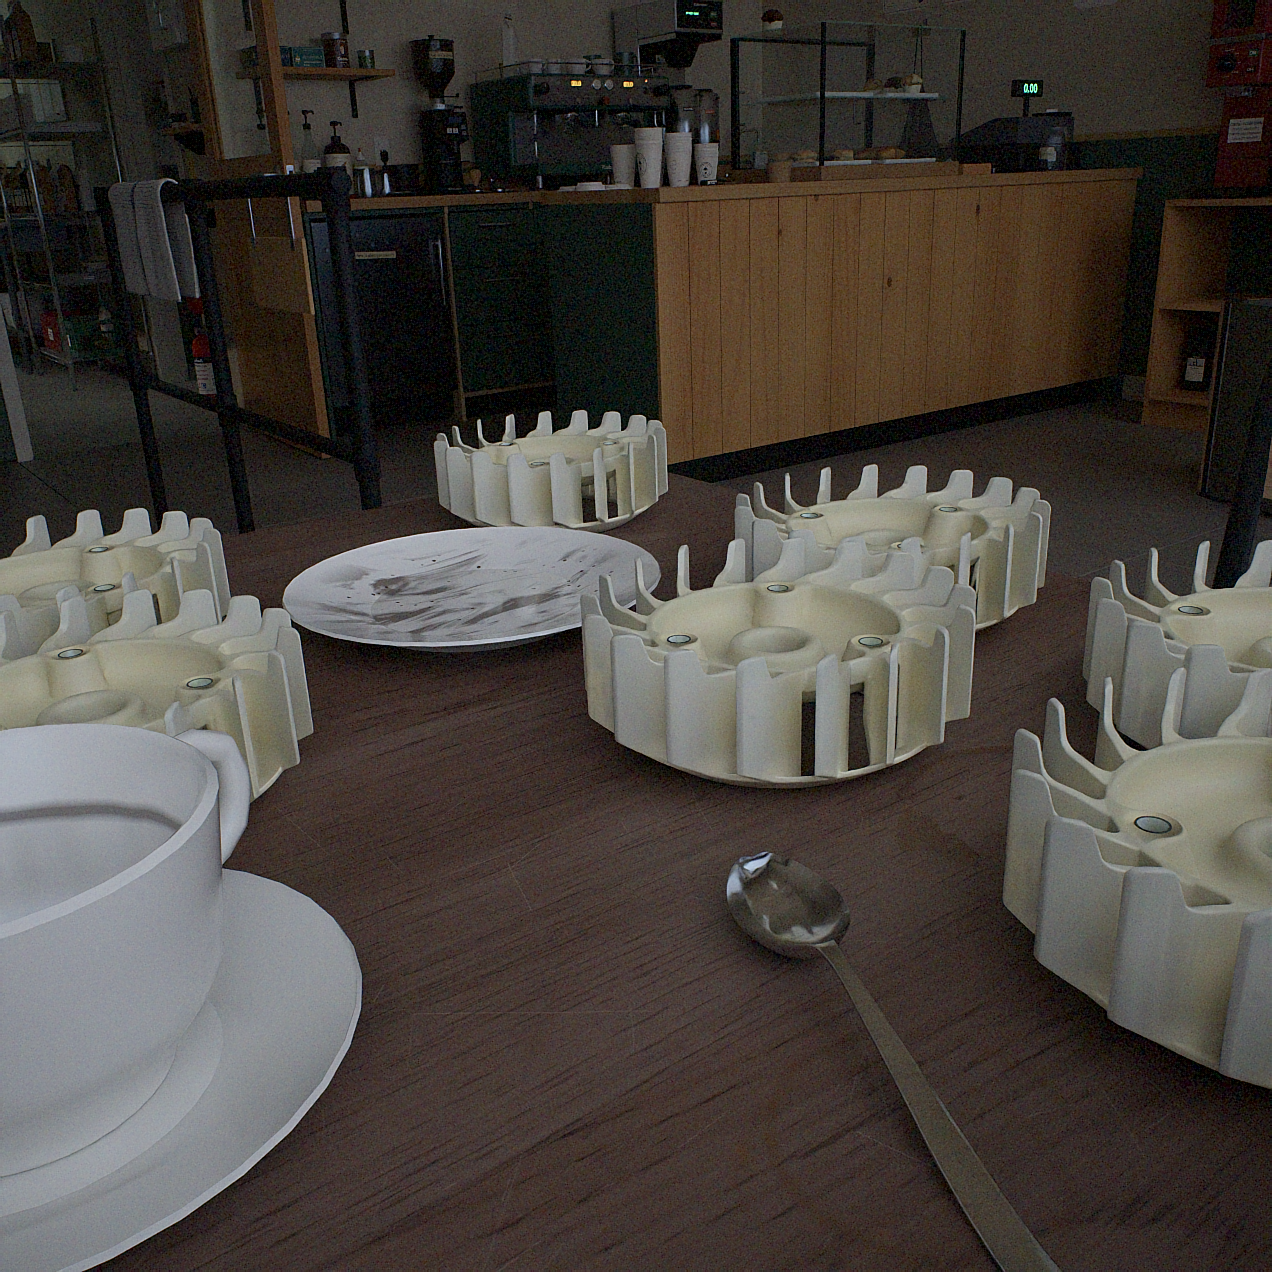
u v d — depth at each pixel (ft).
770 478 13.006
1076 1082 0.836
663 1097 0.837
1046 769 1.044
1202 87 14.815
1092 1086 0.832
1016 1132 0.794
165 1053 0.793
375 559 1.946
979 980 0.945
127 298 9.300
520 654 1.644
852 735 1.367
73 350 21.310
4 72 20.828
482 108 17.241
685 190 11.480
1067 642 1.611
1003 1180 0.757
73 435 17.035
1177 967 0.795
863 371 13.639
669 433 12.228
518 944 1.013
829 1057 0.869
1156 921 0.784
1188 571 9.517
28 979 0.674
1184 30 14.827
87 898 0.687
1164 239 14.140
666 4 17.534
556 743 1.377
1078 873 0.843
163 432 16.991
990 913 1.030
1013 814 0.922
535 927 1.035
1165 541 10.296
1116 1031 0.883
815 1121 0.810
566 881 1.102
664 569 1.982
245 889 1.017
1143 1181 0.752
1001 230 14.391
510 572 1.932
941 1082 0.841
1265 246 14.623
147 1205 0.708
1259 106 13.629
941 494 1.840
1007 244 14.521
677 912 1.049
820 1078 0.849
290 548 2.185
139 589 1.423
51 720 1.217
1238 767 1.029
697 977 0.962
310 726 1.307
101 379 22.423
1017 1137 0.790
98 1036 0.719
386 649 1.682
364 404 6.098
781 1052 0.876
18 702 1.308
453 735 1.407
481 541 2.023
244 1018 0.893
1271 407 3.062
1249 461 3.115
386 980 0.973
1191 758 1.025
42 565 1.738
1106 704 1.050
